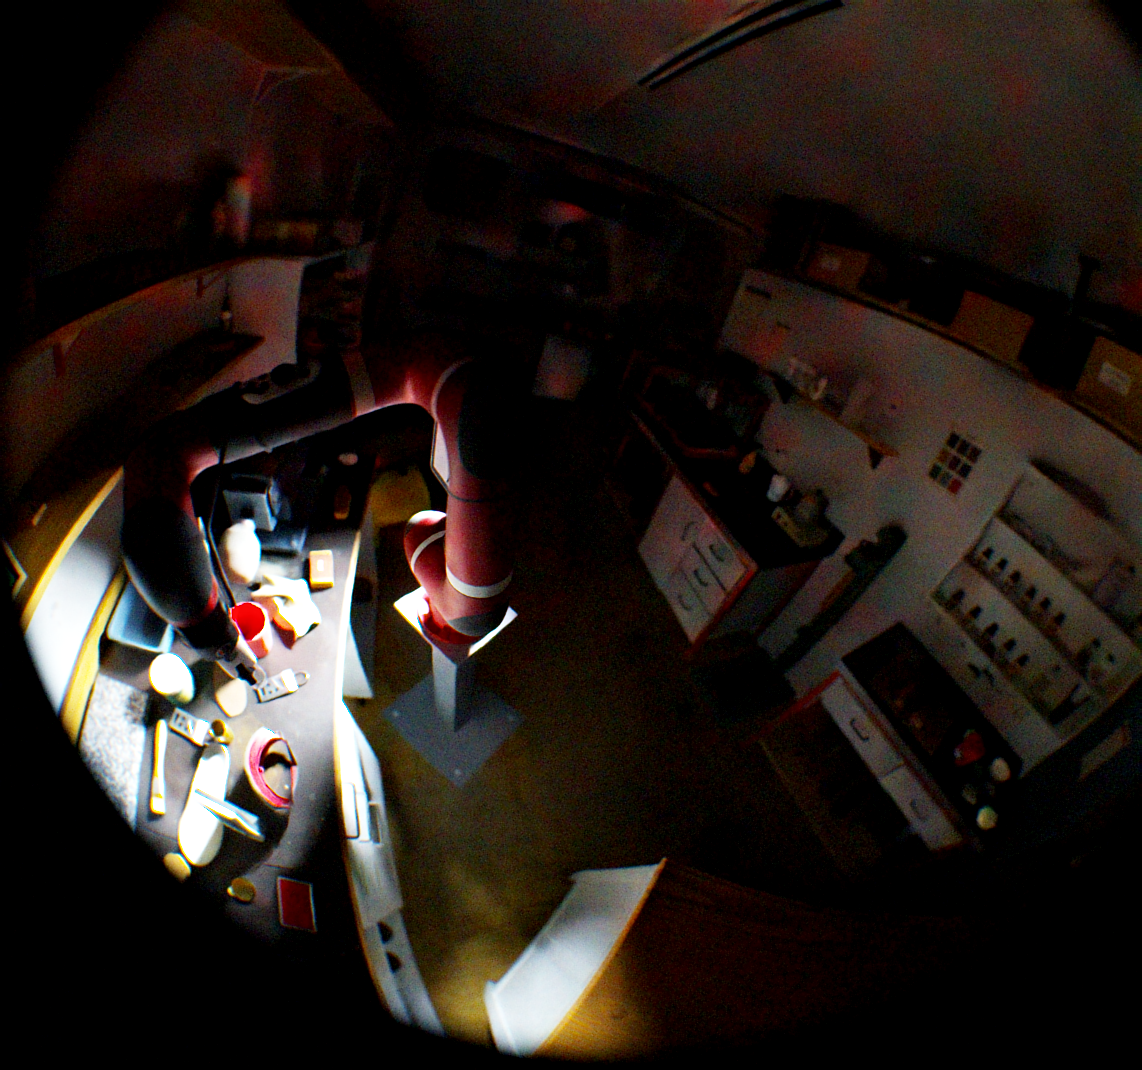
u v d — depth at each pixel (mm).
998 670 871
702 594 1876
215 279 682
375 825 546
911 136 961
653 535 2349
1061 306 1273
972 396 1306
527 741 1262
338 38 538
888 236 2167
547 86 1708
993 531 1142
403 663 1353
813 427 2110
